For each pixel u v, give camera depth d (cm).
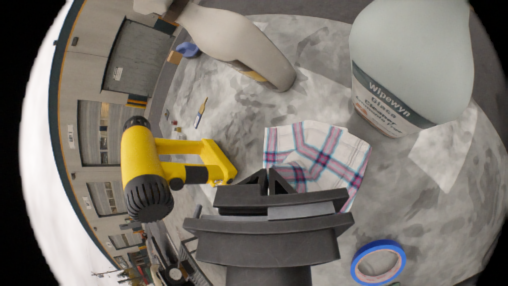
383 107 9.3
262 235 6.9
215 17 10.3
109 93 332.2
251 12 148.8
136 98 452.2
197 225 7.1
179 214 244.4
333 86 20.3
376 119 13.1
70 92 158.1
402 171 14.4
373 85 7.9
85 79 203.4
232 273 5.9
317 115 21.8
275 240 6.6
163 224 334.3
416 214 12.3
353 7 78.3
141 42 274.5
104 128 574.1
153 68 368.7
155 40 308.6
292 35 24.0
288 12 117.0
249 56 14.6
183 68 52.9
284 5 119.6
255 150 28.4
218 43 12.1
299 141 23.2
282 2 121.0
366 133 17.7
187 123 45.3
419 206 12.2
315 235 6.5
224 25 10.9
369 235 16.2
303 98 23.1
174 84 57.5
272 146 25.8
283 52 25.2
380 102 9.1
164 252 398.3
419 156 12.9
